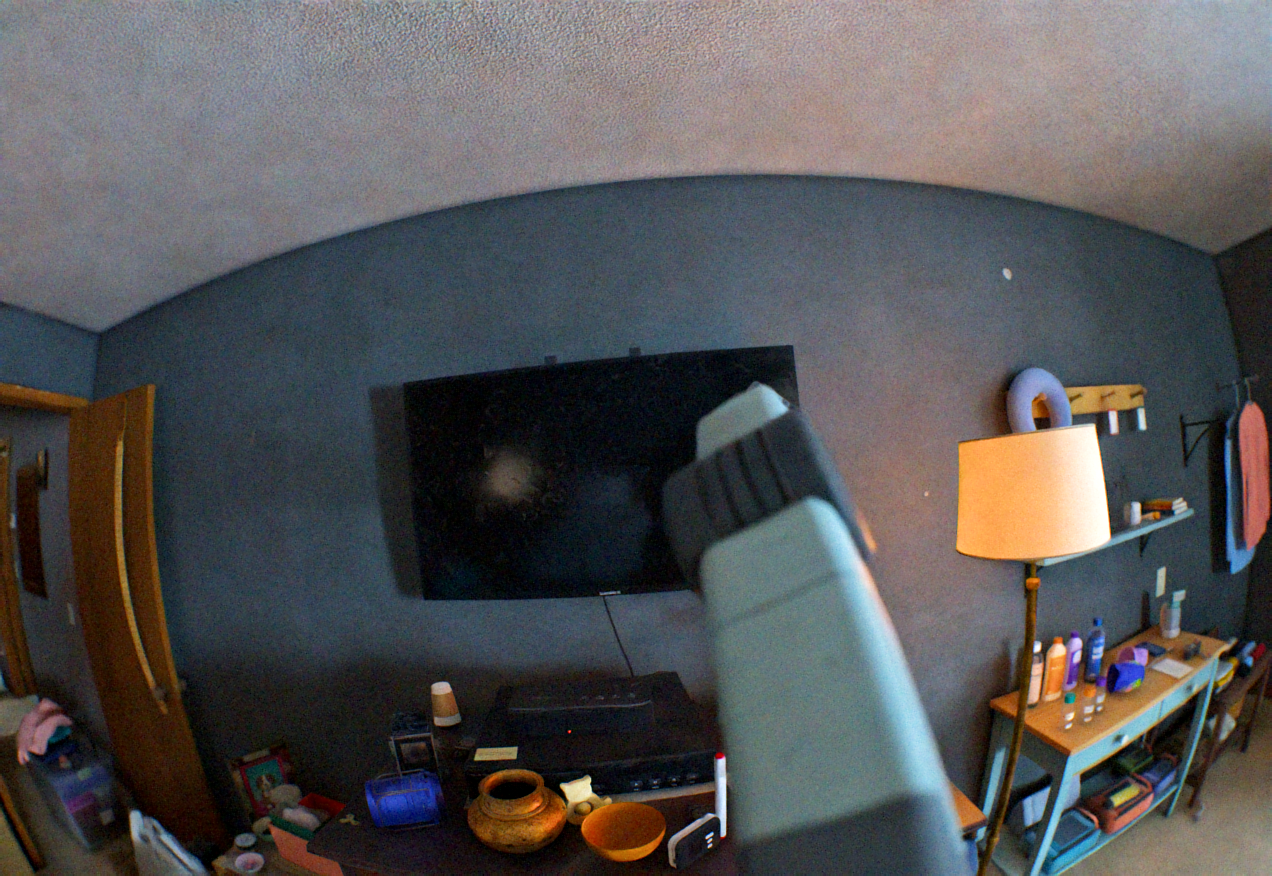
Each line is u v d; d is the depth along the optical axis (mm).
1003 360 1253
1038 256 1267
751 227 1324
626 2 696
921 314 1278
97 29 286
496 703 985
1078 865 782
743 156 1243
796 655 175
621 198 1351
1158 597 1134
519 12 695
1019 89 771
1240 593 1061
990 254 1278
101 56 353
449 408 1212
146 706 1195
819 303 1297
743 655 189
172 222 1011
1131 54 466
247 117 759
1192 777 676
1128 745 1057
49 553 1431
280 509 1342
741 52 837
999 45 651
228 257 1324
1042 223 1274
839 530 209
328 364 1366
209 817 1149
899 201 1307
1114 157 883
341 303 1380
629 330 1319
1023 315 1258
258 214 1149
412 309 1361
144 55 432
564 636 1268
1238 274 1034
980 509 748
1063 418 1128
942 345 1268
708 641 1247
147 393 1282
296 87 733
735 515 242
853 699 148
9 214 513
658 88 960
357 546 1318
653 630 1257
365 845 534
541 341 1330
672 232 1335
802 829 124
